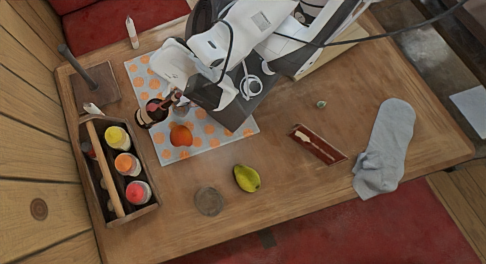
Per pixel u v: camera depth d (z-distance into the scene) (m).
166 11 1.466
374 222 1.047
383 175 0.802
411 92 0.891
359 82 0.926
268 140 0.918
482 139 1.308
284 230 1.087
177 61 0.621
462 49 1.115
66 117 1.060
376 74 0.925
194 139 0.955
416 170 0.826
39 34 1.149
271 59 0.604
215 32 0.577
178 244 0.870
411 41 1.491
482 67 1.103
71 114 1.060
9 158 0.597
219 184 0.902
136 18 1.480
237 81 0.733
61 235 0.701
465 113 1.350
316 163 0.875
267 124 0.933
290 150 0.898
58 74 1.122
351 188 0.840
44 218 0.649
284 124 0.925
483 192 1.383
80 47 1.490
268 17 0.520
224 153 0.928
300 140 0.880
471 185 1.399
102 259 0.893
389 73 0.919
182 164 0.940
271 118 0.937
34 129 0.771
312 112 0.922
